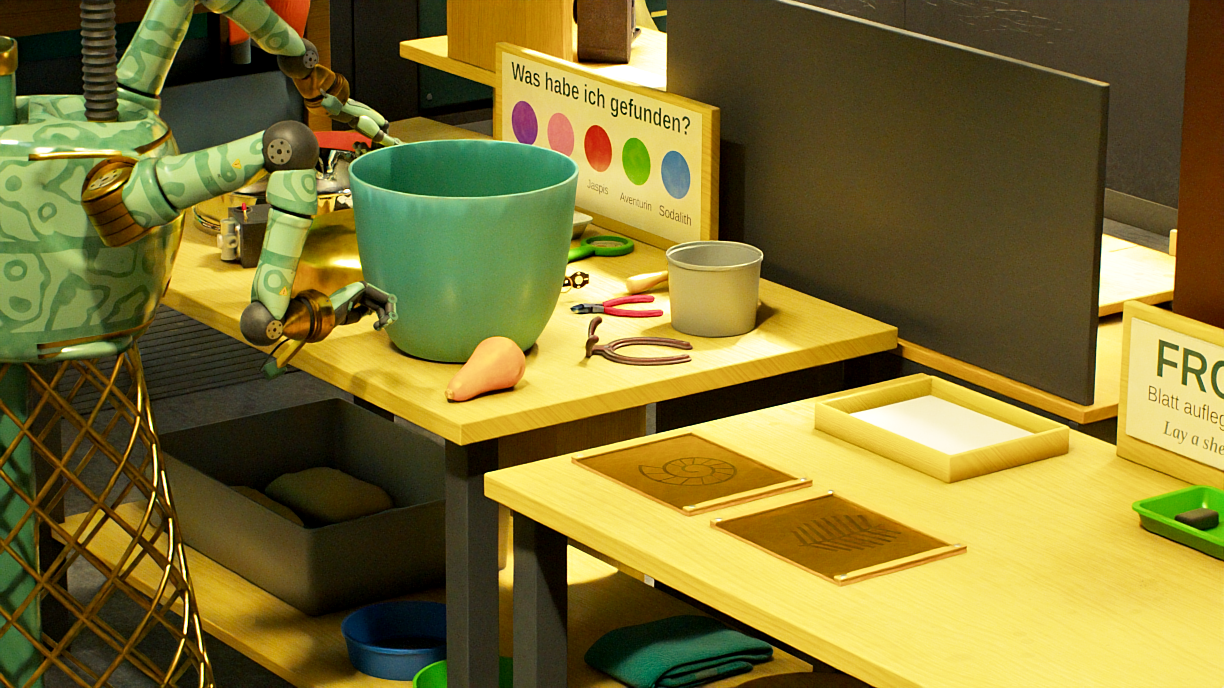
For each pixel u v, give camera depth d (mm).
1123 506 4142
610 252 4989
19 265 4301
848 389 4675
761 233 4932
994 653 3697
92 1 4335
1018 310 4514
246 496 5104
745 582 3892
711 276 4585
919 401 4459
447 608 4413
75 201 4300
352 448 5541
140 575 5182
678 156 4957
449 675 4437
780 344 4590
